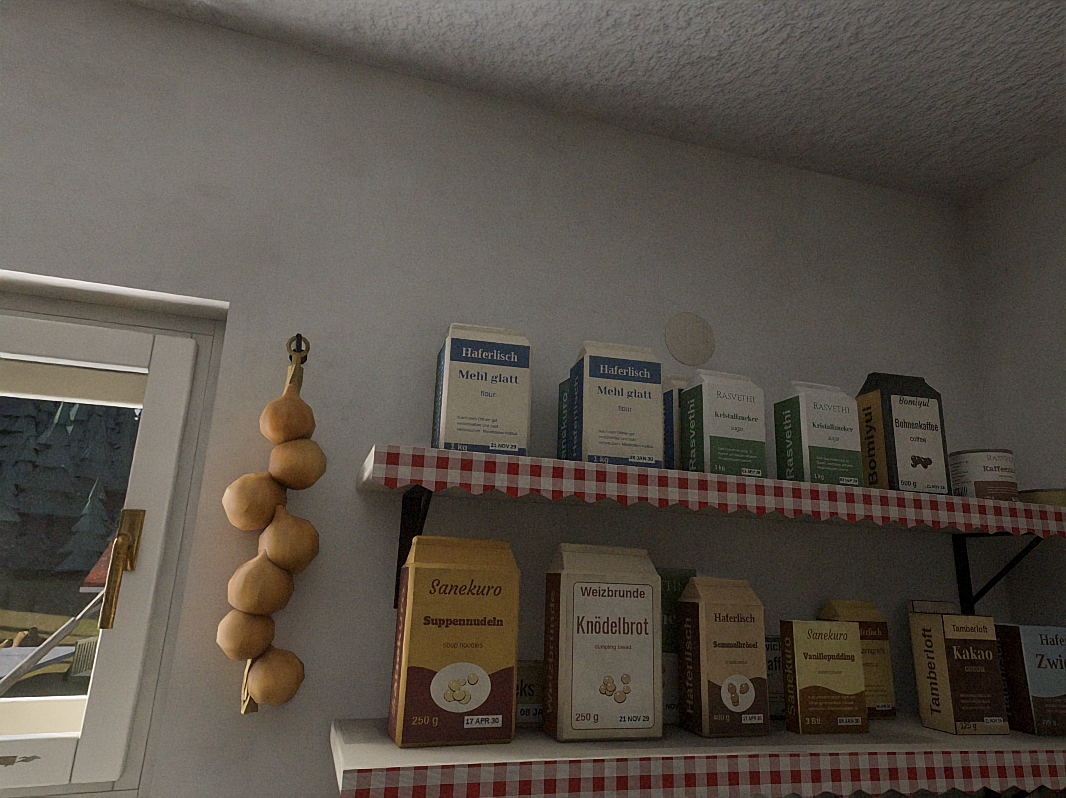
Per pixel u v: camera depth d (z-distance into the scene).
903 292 1.226
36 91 0.867
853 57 0.968
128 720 0.793
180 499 0.882
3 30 0.872
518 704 0.797
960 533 1.119
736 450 0.869
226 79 0.943
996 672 0.918
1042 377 1.130
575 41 0.952
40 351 0.847
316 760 0.797
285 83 0.966
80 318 0.895
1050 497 1.010
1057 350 1.113
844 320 1.173
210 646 0.790
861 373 1.159
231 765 0.772
